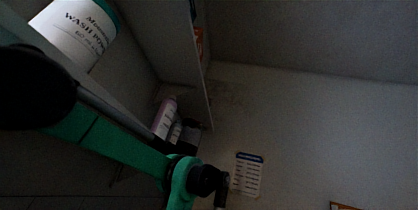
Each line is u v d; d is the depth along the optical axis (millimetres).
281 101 1490
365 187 1141
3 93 96
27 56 104
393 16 1061
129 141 193
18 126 100
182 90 821
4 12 143
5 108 96
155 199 1048
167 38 588
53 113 113
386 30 1136
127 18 552
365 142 1276
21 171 370
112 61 548
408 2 988
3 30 148
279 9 1173
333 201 1117
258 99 1517
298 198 1139
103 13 272
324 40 1292
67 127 144
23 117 102
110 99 266
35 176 397
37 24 222
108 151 173
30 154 379
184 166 230
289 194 1154
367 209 1086
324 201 1121
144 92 751
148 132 255
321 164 1227
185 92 815
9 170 351
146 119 806
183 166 230
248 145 1333
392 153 1228
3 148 336
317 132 1338
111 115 209
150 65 754
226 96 1557
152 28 564
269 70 1658
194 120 977
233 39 1487
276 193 1163
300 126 1372
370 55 1312
